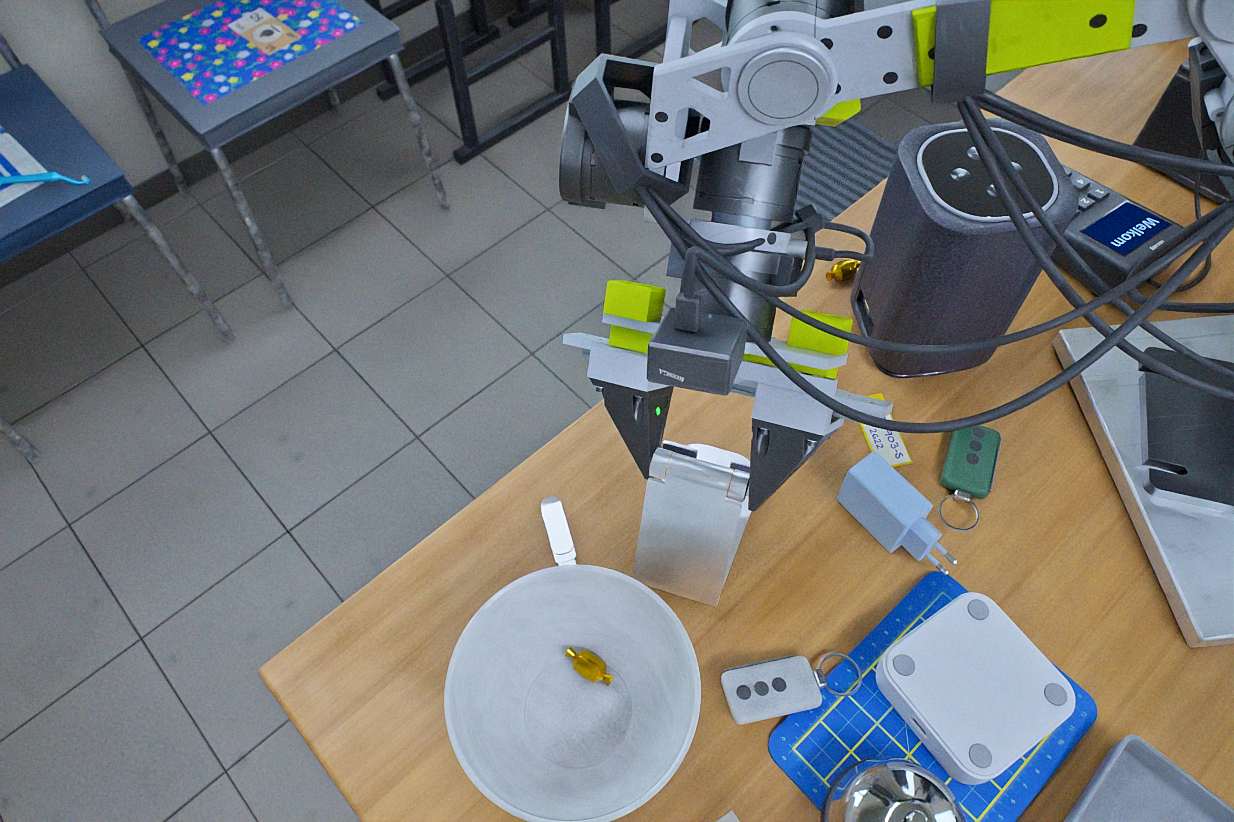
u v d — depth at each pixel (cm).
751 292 48.8
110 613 160.4
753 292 48.8
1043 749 55.2
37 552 167.2
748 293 48.7
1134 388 67.4
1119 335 41.8
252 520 169.9
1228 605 58.2
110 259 207.2
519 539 63.9
